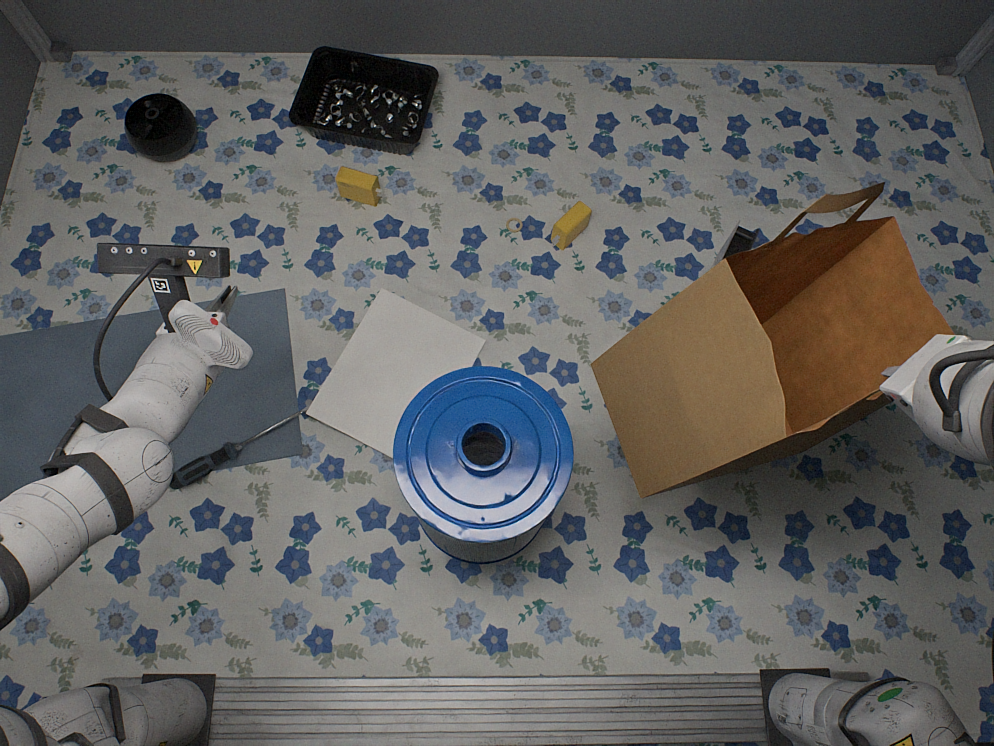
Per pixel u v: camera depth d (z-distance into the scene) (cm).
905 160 136.4
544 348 121.0
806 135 137.8
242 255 125.5
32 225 126.4
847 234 75.4
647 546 110.1
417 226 128.4
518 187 131.8
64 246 125.1
